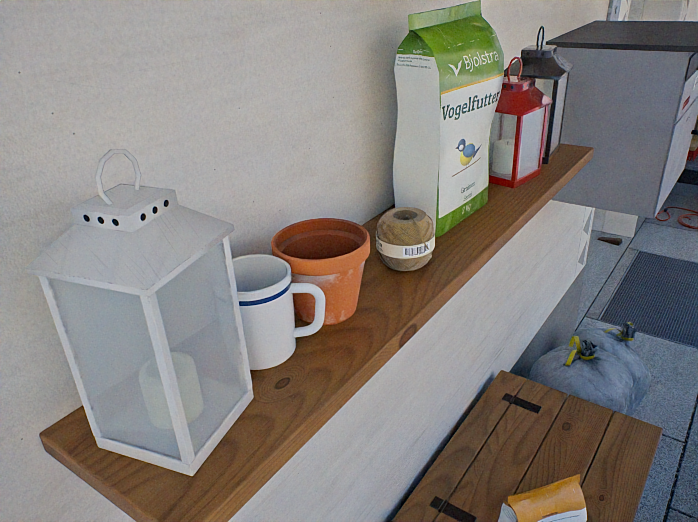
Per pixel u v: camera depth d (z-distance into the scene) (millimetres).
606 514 1233
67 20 461
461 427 1470
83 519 594
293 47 676
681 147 1481
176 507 448
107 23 488
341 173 816
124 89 514
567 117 1409
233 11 592
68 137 484
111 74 501
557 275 2039
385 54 834
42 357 513
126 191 434
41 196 477
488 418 1494
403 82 764
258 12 620
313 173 764
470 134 830
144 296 392
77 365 462
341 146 801
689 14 2975
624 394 1676
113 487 468
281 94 678
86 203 416
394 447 1213
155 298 397
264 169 685
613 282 2904
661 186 1352
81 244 411
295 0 660
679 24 1486
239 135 640
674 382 2240
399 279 738
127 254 397
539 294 1898
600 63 1319
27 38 441
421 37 718
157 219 423
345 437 1021
